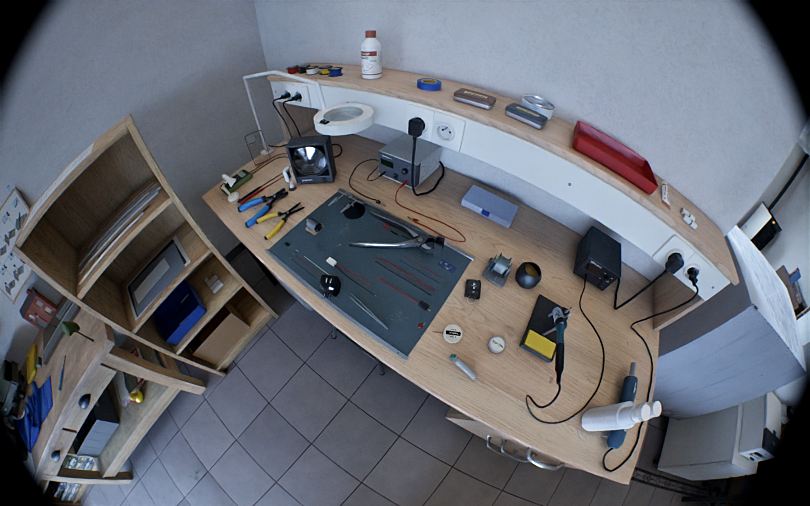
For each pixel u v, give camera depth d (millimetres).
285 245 663
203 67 746
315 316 1310
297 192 803
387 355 496
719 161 248
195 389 915
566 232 715
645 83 307
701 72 175
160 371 707
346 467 845
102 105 420
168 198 528
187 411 887
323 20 675
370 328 530
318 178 810
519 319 542
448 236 692
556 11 330
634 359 445
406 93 539
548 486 721
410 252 655
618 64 327
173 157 865
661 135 352
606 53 329
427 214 742
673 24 157
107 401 567
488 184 837
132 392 662
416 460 876
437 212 748
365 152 950
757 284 202
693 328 378
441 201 778
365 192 799
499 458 857
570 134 465
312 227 671
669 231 325
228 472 734
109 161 432
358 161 910
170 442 744
